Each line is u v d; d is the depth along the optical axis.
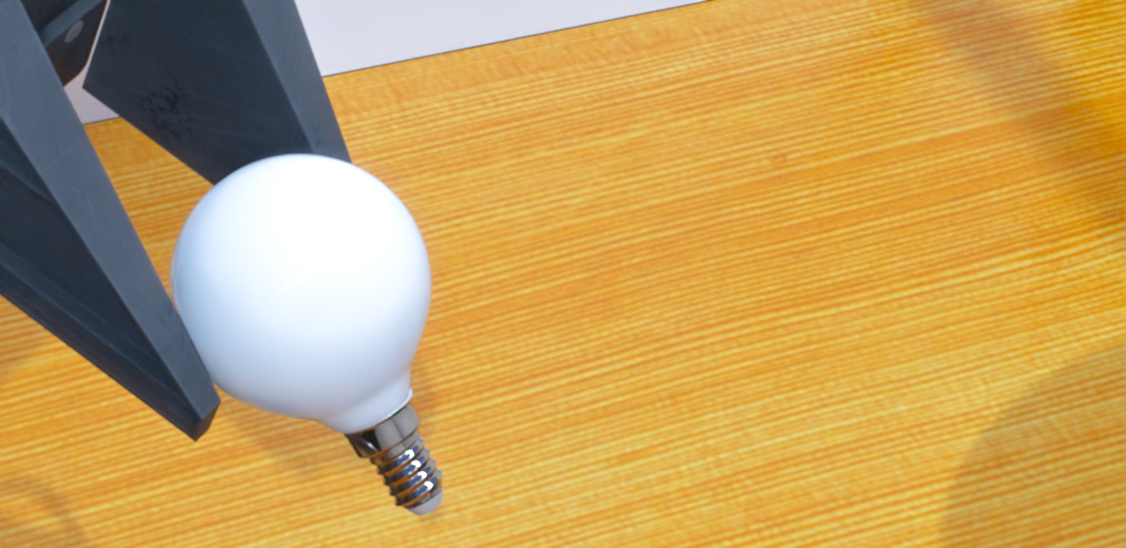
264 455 1.104
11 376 1.143
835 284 1.185
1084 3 1.353
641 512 1.077
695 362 1.146
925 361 1.145
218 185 0.589
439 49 1.322
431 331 1.163
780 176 1.245
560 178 1.246
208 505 1.082
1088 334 1.157
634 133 1.272
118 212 0.567
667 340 1.157
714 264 1.196
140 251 0.571
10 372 1.145
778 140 1.267
